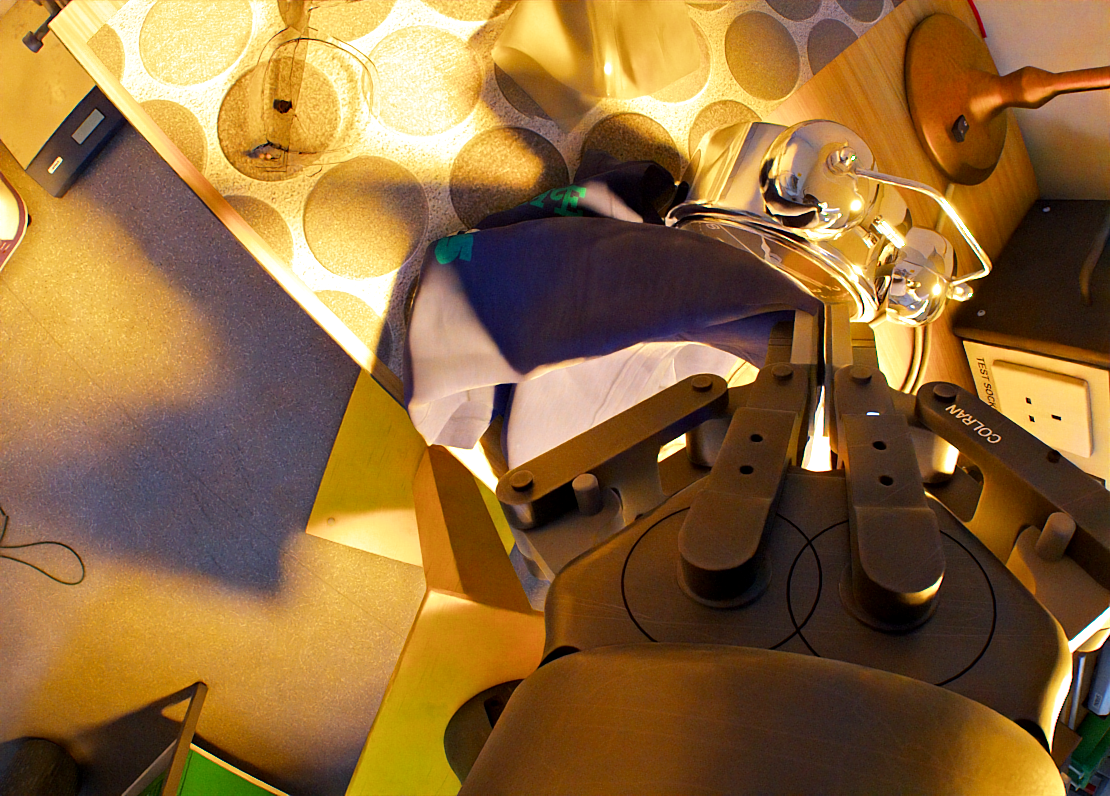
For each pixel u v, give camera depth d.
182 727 1.004
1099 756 0.680
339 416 1.127
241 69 0.207
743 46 0.278
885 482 0.079
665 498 0.122
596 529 0.103
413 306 0.248
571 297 0.230
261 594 1.163
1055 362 0.305
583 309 0.222
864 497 0.076
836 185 0.161
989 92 0.297
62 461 0.942
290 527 1.149
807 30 0.287
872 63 0.309
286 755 1.288
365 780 0.462
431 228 0.255
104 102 0.765
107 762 1.118
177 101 0.201
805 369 0.122
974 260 0.386
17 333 0.848
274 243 0.234
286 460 1.112
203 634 1.137
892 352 0.374
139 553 1.045
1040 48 0.311
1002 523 0.080
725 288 0.165
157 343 0.965
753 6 0.273
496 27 0.238
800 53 0.290
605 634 0.075
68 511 0.967
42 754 0.969
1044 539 0.066
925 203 0.352
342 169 0.235
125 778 1.146
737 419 0.100
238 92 0.210
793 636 0.067
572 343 0.221
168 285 0.946
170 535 1.062
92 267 0.881
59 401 0.914
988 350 0.363
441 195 0.253
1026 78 0.264
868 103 0.315
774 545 0.081
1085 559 0.061
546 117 0.258
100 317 0.911
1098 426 0.298
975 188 0.368
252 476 1.095
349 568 1.216
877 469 0.080
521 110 0.253
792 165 0.165
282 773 1.299
